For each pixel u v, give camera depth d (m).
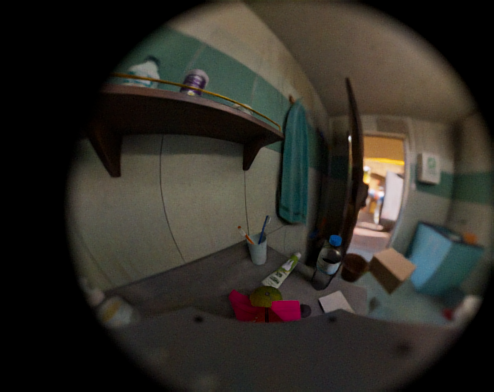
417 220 0.587
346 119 1.002
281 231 0.533
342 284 0.202
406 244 0.713
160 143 0.078
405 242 0.728
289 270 0.260
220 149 0.209
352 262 0.943
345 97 0.612
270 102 0.279
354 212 0.519
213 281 0.192
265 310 0.092
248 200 0.326
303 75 0.397
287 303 0.137
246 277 0.236
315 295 0.184
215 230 0.242
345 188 1.328
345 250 0.585
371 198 2.982
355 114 0.349
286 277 0.250
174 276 0.117
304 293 0.193
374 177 3.016
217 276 0.214
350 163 1.192
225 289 0.179
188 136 0.127
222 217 0.257
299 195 0.502
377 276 0.654
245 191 0.310
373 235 1.670
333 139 1.256
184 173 0.149
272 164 0.386
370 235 1.691
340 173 1.330
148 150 0.060
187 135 0.124
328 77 0.395
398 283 0.361
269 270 0.275
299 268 0.287
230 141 0.222
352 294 0.161
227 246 0.280
